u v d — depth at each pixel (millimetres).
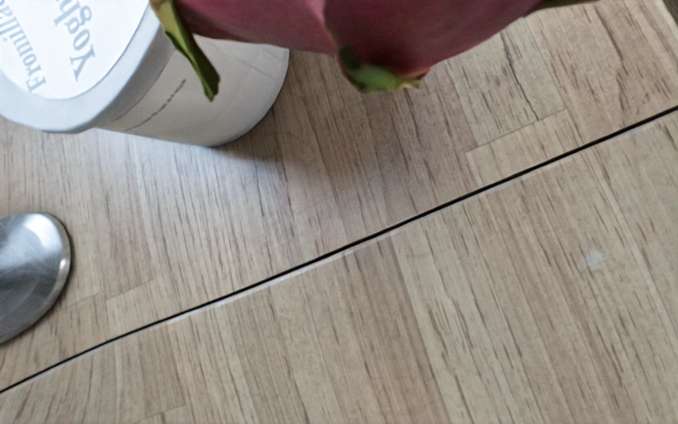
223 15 64
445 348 160
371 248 174
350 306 172
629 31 164
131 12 132
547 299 154
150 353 195
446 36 60
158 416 187
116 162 224
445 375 158
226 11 62
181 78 149
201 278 194
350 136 187
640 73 160
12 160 249
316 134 191
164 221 206
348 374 167
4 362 216
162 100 149
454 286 163
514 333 154
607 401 142
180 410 185
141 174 216
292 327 177
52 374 208
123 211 216
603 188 156
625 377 142
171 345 192
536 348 151
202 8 65
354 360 168
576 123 162
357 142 185
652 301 144
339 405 166
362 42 58
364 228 177
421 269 167
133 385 194
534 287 155
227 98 173
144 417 189
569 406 145
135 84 129
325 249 180
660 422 136
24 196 241
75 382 203
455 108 176
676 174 150
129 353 199
